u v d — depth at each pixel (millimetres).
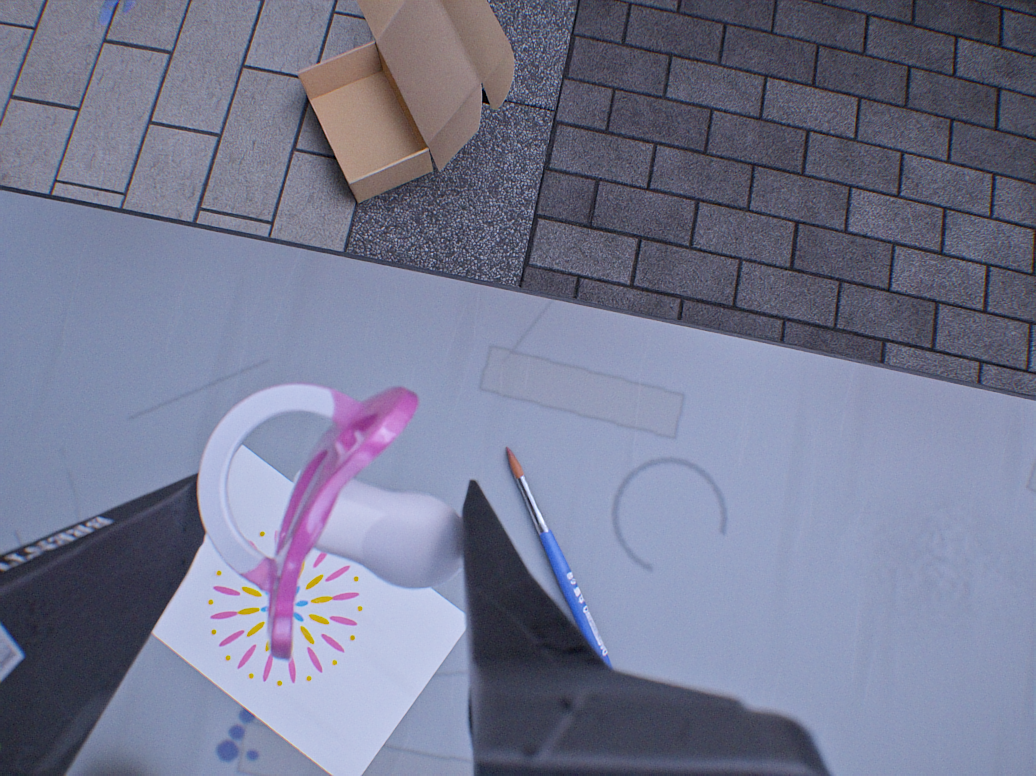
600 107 1132
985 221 1128
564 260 1088
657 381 308
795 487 303
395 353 306
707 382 309
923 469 307
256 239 312
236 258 310
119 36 1120
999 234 1125
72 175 1079
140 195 1078
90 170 1081
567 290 1080
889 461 307
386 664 284
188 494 116
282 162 1095
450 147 965
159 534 108
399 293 310
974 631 296
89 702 94
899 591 298
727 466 303
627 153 1121
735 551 298
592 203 1107
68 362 299
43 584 85
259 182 1089
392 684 283
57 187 1075
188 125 1100
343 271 311
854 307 1094
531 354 308
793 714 288
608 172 1114
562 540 296
